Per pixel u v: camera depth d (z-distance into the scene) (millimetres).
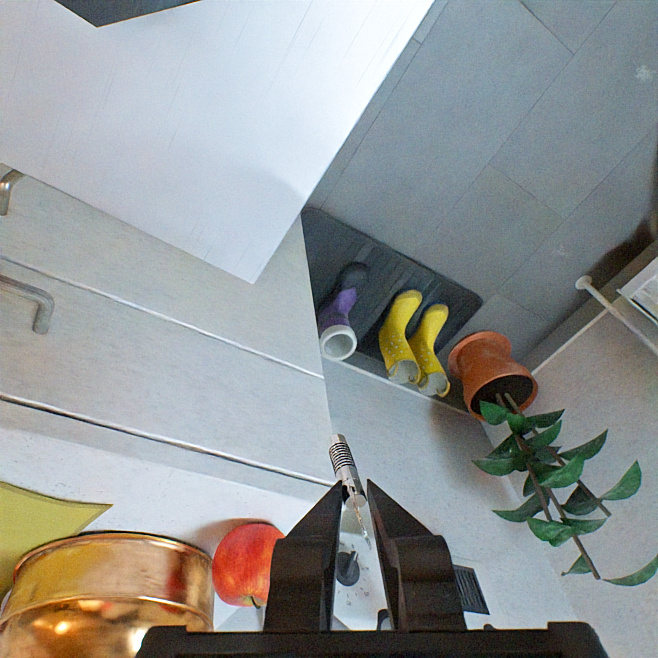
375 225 1138
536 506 999
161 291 482
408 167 1053
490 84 959
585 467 1196
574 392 1302
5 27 312
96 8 304
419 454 1218
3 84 333
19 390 314
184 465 342
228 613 514
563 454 1117
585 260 1272
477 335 1404
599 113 1019
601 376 1250
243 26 325
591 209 1172
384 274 1228
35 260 414
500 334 1392
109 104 348
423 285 1264
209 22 322
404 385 1437
